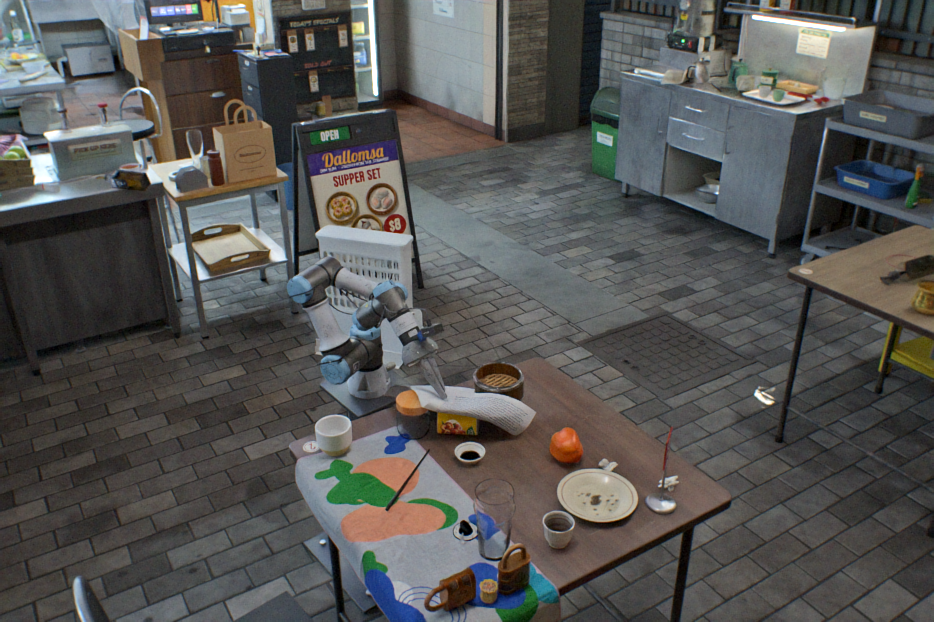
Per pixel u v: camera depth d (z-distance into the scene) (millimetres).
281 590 2621
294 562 2729
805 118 4439
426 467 1976
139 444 3324
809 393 3572
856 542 2768
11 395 3664
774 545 2763
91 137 3643
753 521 2867
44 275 3706
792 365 3102
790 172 4568
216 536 2845
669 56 5400
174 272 4386
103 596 2610
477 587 1636
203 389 3681
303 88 5927
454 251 5022
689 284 4559
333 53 5946
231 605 2570
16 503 3014
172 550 2787
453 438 2080
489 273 4726
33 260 3656
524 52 6834
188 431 3397
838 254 3057
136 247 3877
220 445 3307
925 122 3981
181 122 5883
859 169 4555
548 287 4548
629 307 4319
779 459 3175
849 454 3192
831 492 2996
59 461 3232
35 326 3771
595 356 3883
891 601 2540
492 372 2189
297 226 4473
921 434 3300
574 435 1961
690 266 4775
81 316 3864
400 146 4349
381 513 1833
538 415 2164
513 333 4090
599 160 6212
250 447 3293
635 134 5498
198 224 5500
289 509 2962
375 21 7549
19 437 3380
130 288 3937
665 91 5171
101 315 3913
